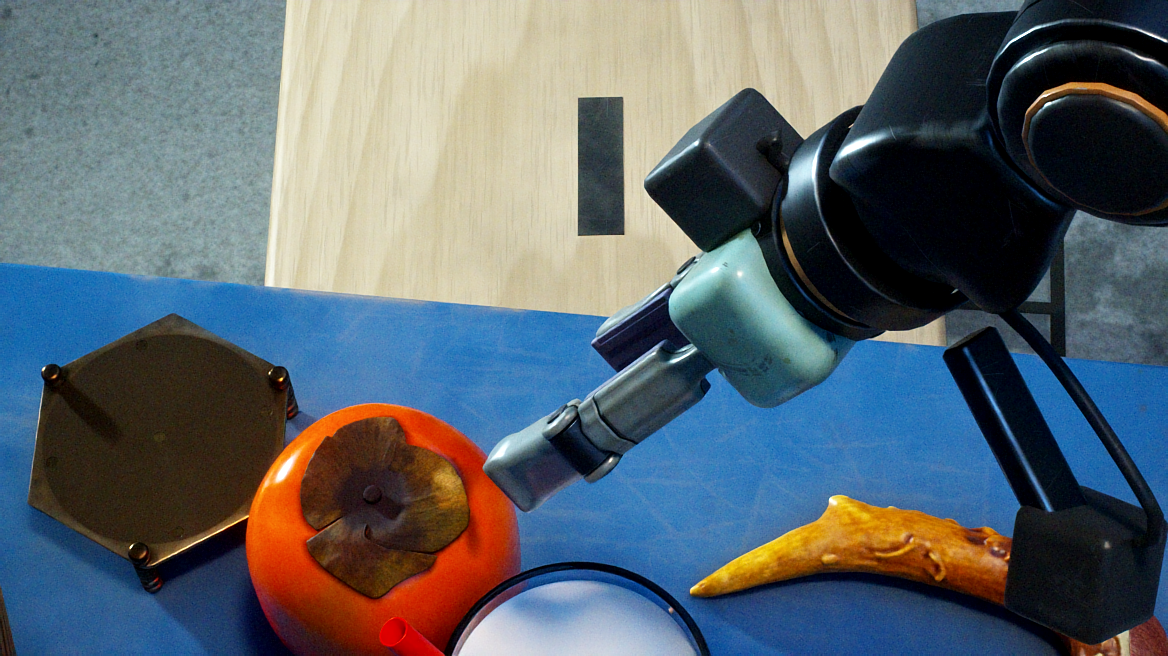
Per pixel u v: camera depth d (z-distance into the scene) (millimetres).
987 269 468
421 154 1194
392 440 692
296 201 1182
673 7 1236
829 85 1207
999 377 495
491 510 688
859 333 507
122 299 812
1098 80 413
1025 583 497
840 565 741
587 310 1145
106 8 1814
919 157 454
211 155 1742
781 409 782
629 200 1176
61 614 753
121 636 749
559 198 1178
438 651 614
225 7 1811
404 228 1172
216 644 746
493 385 790
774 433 777
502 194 1180
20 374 798
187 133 1752
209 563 760
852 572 751
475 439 780
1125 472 480
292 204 1182
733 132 507
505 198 1179
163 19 1807
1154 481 764
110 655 745
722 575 744
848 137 470
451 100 1210
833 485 767
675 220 522
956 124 449
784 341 503
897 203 466
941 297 491
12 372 799
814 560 741
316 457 689
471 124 1202
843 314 500
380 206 1179
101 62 1788
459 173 1188
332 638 682
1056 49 416
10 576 760
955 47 467
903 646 738
